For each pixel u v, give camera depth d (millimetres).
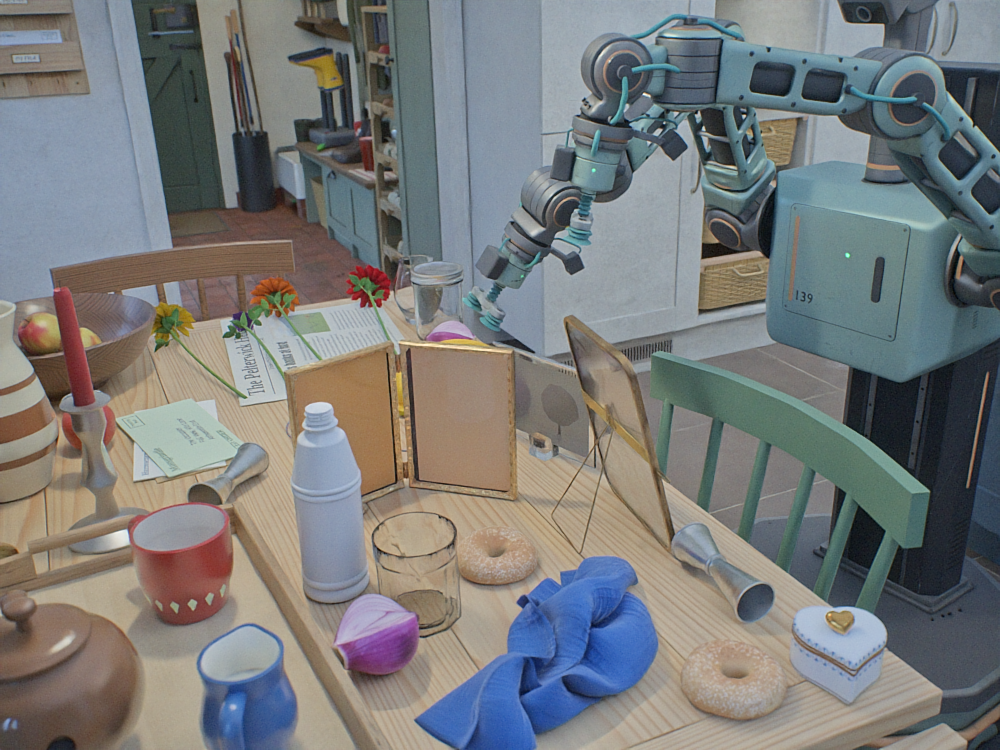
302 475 910
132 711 733
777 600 944
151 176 3027
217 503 1135
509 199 3205
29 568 972
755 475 1161
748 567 996
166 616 913
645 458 964
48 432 1166
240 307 1872
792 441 1107
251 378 1495
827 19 3204
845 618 822
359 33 4976
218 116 5914
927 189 1242
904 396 1654
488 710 759
